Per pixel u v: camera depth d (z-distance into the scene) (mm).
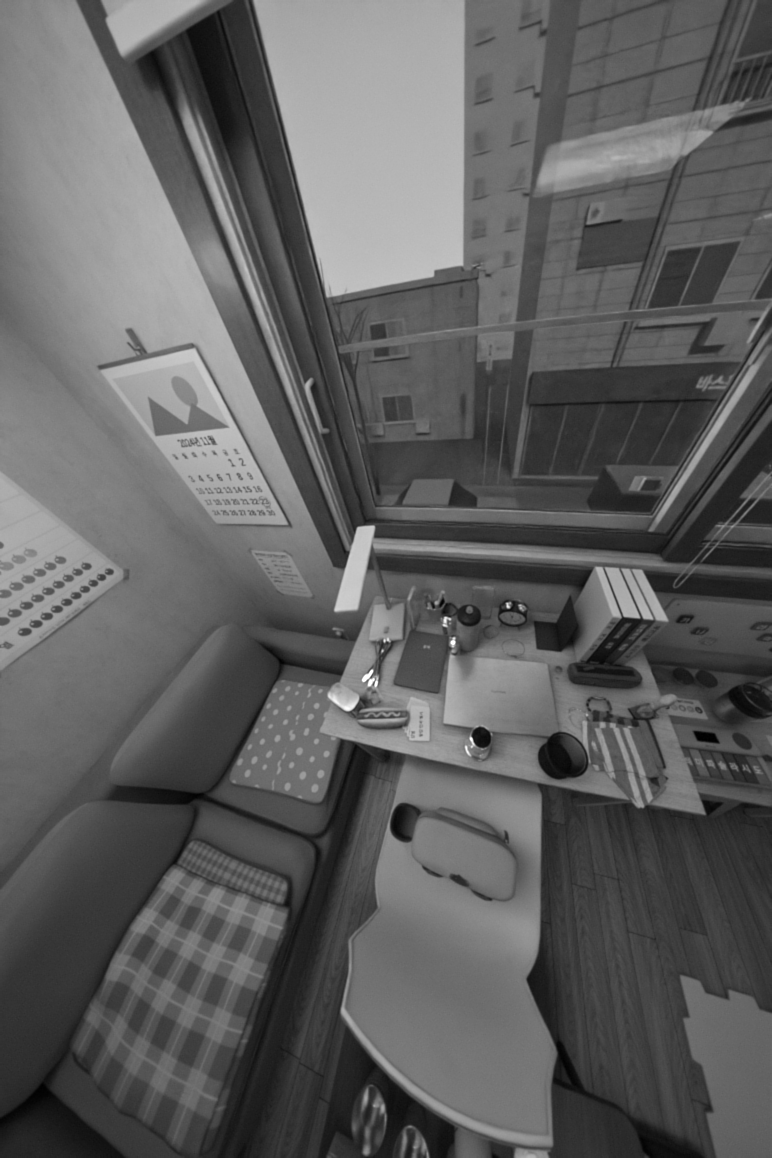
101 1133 525
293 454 712
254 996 601
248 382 608
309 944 829
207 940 660
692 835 976
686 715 891
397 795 825
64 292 536
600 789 590
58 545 730
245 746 1039
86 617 804
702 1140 591
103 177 401
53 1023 551
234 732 1014
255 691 1110
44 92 347
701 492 619
